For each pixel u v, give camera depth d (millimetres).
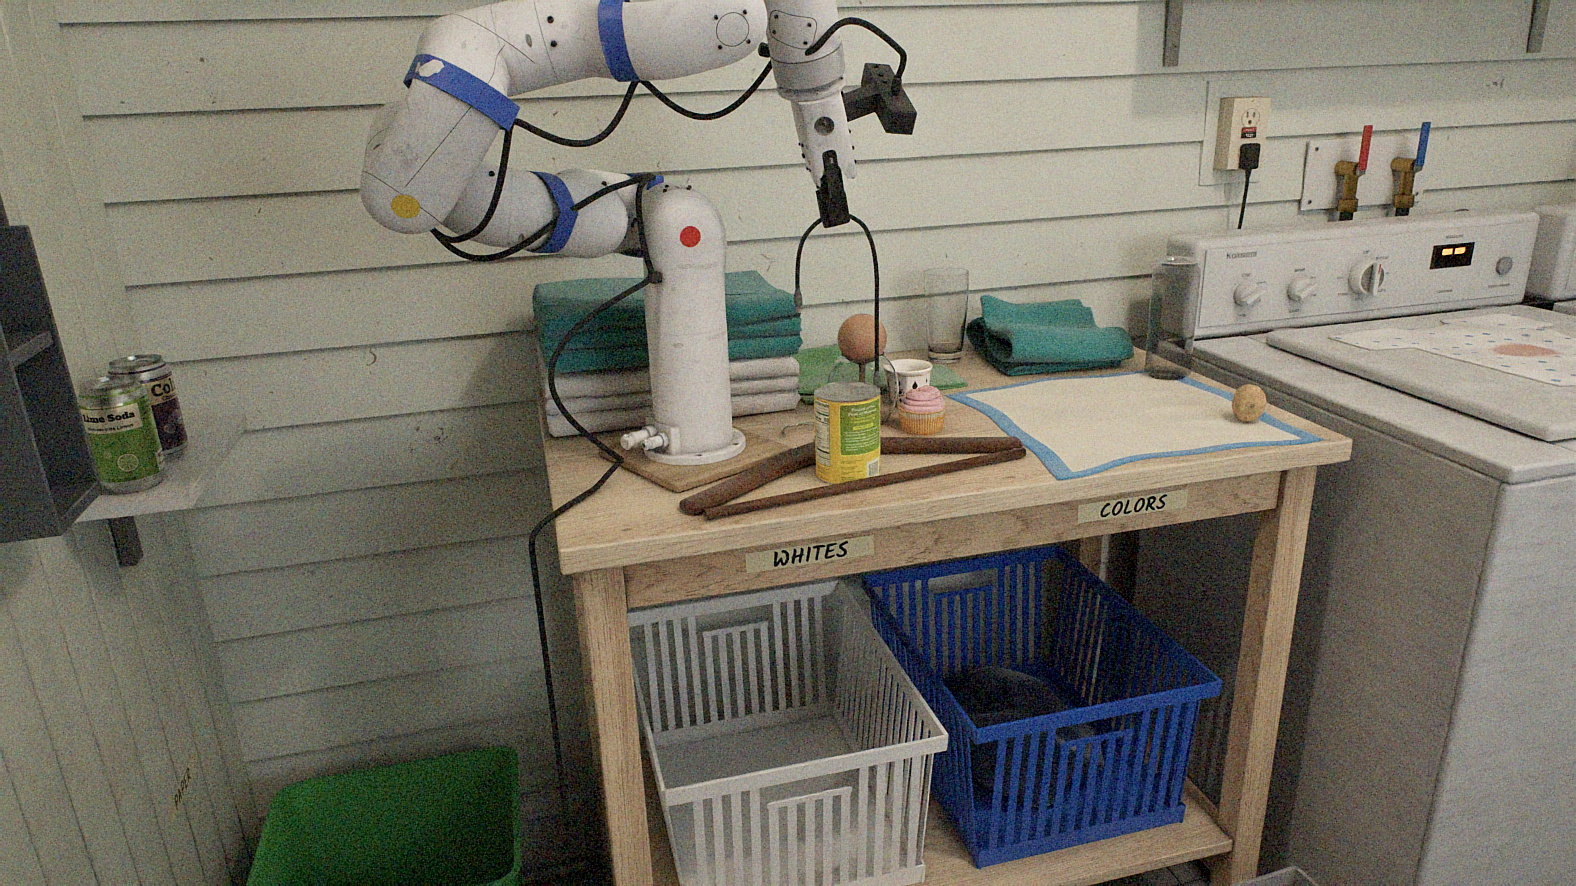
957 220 1705
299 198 1447
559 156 1514
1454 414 1316
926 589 1823
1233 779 1500
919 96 1629
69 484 1015
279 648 1644
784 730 1795
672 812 1607
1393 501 1314
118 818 1201
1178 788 1525
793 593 1759
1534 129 1955
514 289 1560
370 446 1579
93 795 1146
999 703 1710
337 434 1562
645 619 1701
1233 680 1672
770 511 1136
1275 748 1591
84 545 1200
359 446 1575
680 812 1606
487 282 1548
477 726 1779
